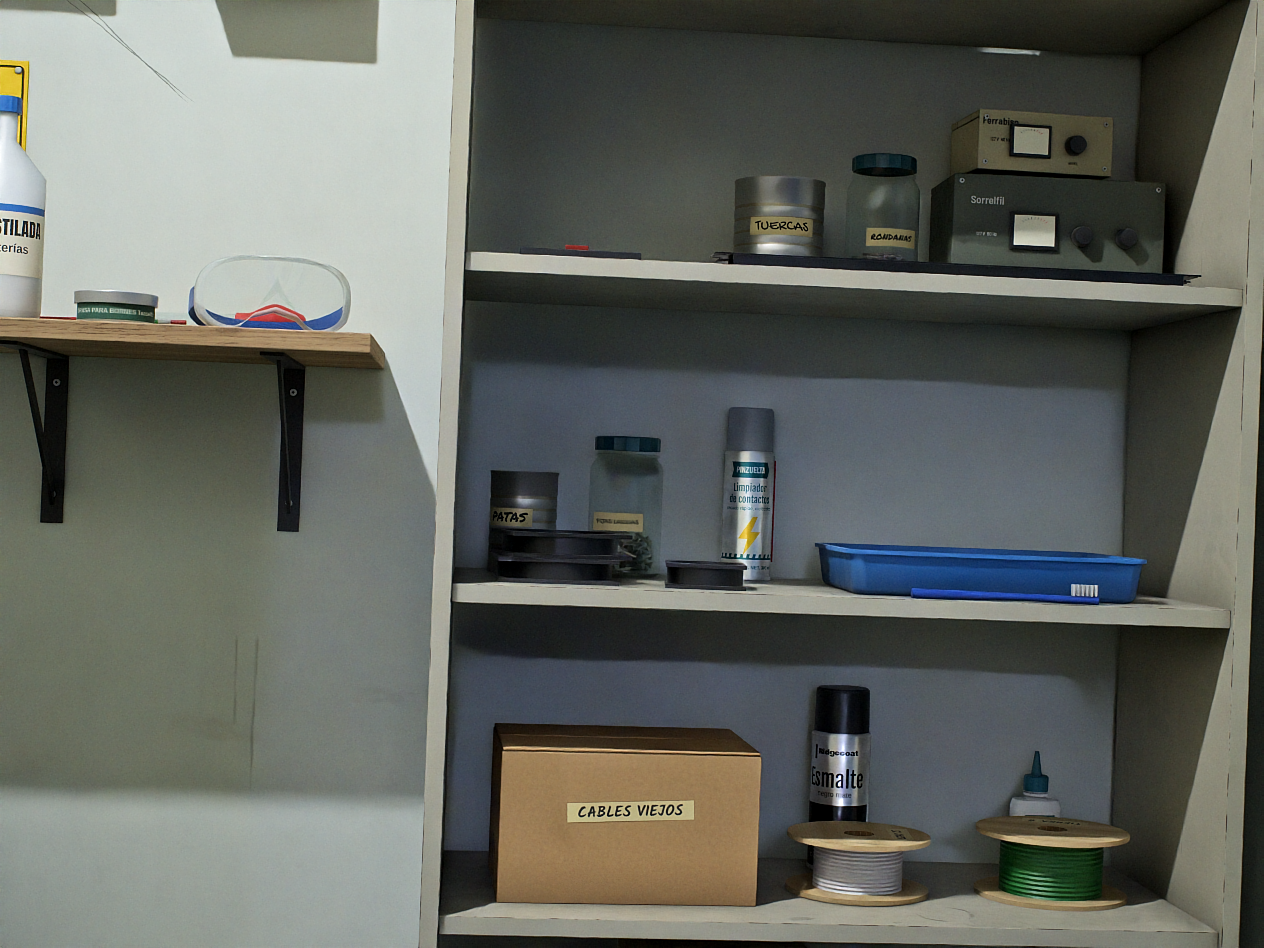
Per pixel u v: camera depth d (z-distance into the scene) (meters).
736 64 2.270
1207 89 2.074
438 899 1.883
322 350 1.935
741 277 1.915
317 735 2.231
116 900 2.213
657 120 2.262
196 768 2.220
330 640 2.232
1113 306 2.001
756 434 2.183
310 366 2.230
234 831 2.223
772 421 2.198
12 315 1.976
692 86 2.265
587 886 1.968
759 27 2.217
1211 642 2.002
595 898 1.969
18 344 1.961
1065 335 2.300
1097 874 2.070
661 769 1.977
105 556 2.212
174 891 2.218
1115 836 2.072
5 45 2.204
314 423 2.231
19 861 2.204
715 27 2.226
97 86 2.212
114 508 2.213
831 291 1.961
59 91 2.209
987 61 2.293
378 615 2.236
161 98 2.218
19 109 2.004
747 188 2.131
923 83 2.287
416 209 2.240
